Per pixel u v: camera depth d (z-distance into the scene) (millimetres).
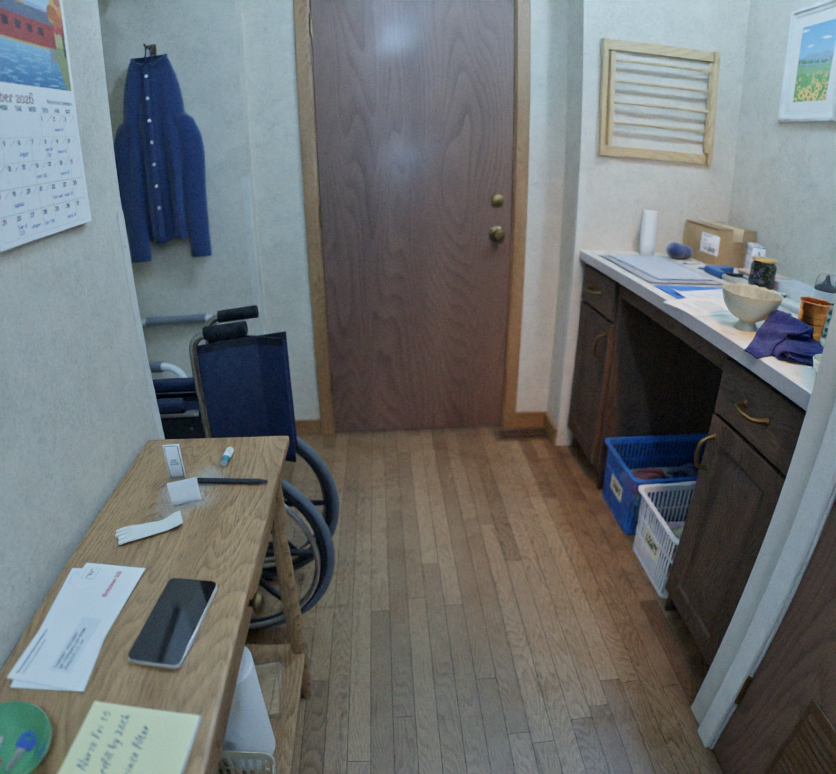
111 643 653
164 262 2285
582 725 1316
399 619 1692
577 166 2085
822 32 1435
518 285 2461
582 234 2180
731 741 1118
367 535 2067
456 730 1333
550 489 2295
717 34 1809
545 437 2681
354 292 2474
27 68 670
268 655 1345
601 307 2060
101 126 932
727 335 1238
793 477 968
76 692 581
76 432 880
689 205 2123
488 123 2162
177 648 641
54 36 726
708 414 2134
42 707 557
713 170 2054
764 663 1030
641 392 2083
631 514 1954
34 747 505
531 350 2615
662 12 1781
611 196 2111
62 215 804
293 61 2032
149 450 1099
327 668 1526
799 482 950
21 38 648
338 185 2266
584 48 1854
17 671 595
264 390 1433
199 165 2042
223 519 893
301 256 2396
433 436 2728
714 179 2071
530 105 2128
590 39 1838
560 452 2559
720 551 1291
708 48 1835
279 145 2183
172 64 1928
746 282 1767
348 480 2401
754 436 1150
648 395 2089
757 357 1098
